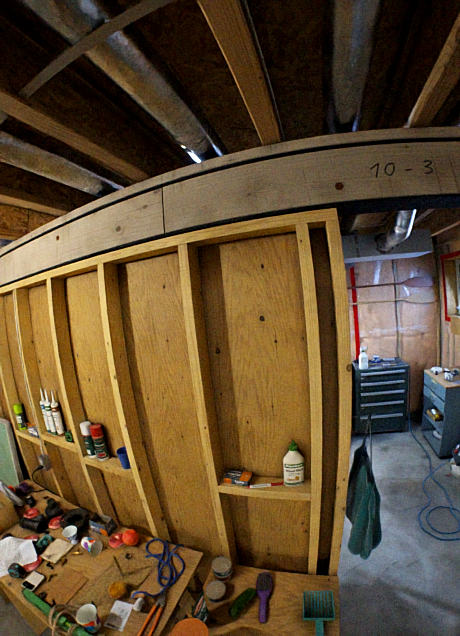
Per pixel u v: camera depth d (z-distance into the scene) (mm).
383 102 727
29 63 370
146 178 862
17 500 1062
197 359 877
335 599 625
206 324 955
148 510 1029
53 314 1114
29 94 360
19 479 1330
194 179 822
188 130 645
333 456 841
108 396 1142
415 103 551
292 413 879
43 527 946
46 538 877
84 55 325
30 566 690
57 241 1055
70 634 442
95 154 641
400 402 2711
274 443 906
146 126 826
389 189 641
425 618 728
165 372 1026
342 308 726
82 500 1341
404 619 762
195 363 880
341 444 746
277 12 412
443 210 1908
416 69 474
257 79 446
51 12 219
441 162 580
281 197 741
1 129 469
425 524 1361
